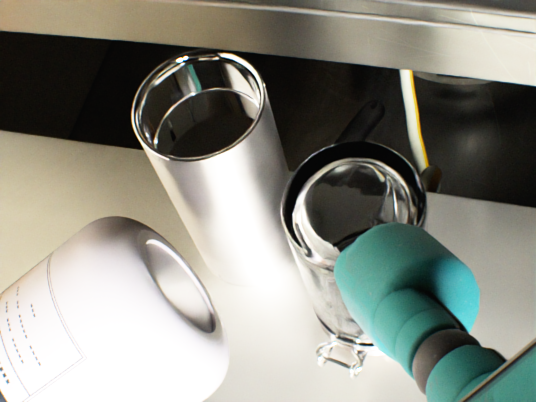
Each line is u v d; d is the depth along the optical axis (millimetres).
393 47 312
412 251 157
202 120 312
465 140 1151
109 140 1034
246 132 281
